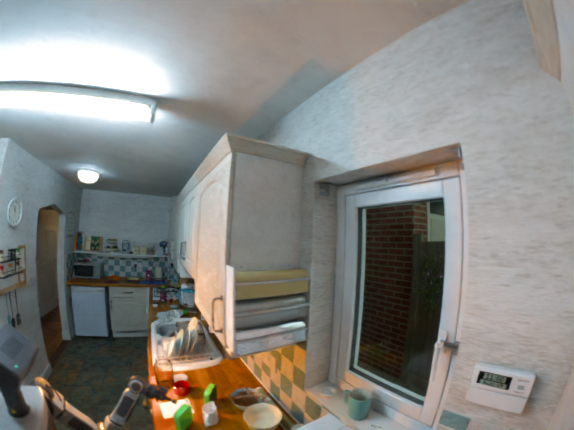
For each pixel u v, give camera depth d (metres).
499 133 0.345
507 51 0.295
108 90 0.793
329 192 0.914
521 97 0.291
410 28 0.504
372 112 0.654
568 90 0.181
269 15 0.520
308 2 0.470
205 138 1.416
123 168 2.045
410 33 0.517
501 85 0.326
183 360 1.239
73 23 0.396
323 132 0.859
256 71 0.781
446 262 0.542
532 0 0.116
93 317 2.590
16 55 0.386
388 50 0.592
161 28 0.528
